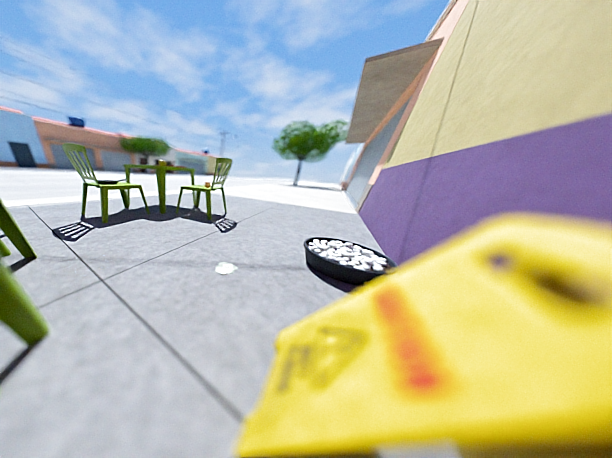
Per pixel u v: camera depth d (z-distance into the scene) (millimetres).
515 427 99
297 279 801
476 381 123
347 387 203
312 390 245
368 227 1743
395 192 1403
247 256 998
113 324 516
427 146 1168
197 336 494
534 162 473
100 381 377
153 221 1565
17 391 353
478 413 112
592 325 101
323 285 767
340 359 242
